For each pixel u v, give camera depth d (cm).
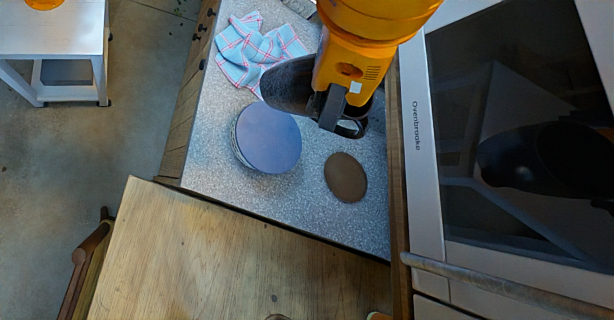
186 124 107.5
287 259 77.6
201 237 78.0
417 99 44.4
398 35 23.3
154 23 183.0
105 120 158.3
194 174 70.3
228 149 73.1
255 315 72.5
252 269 76.1
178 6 189.0
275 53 80.5
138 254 75.5
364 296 75.7
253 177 71.0
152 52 175.5
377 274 77.8
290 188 70.7
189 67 143.4
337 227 68.3
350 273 77.4
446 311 33.2
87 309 92.4
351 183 70.7
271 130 68.8
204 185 69.5
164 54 175.6
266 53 80.4
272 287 75.0
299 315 73.2
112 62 171.2
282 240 79.2
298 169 72.5
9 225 136.8
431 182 38.9
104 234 88.8
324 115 30.0
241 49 79.3
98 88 121.5
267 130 68.8
